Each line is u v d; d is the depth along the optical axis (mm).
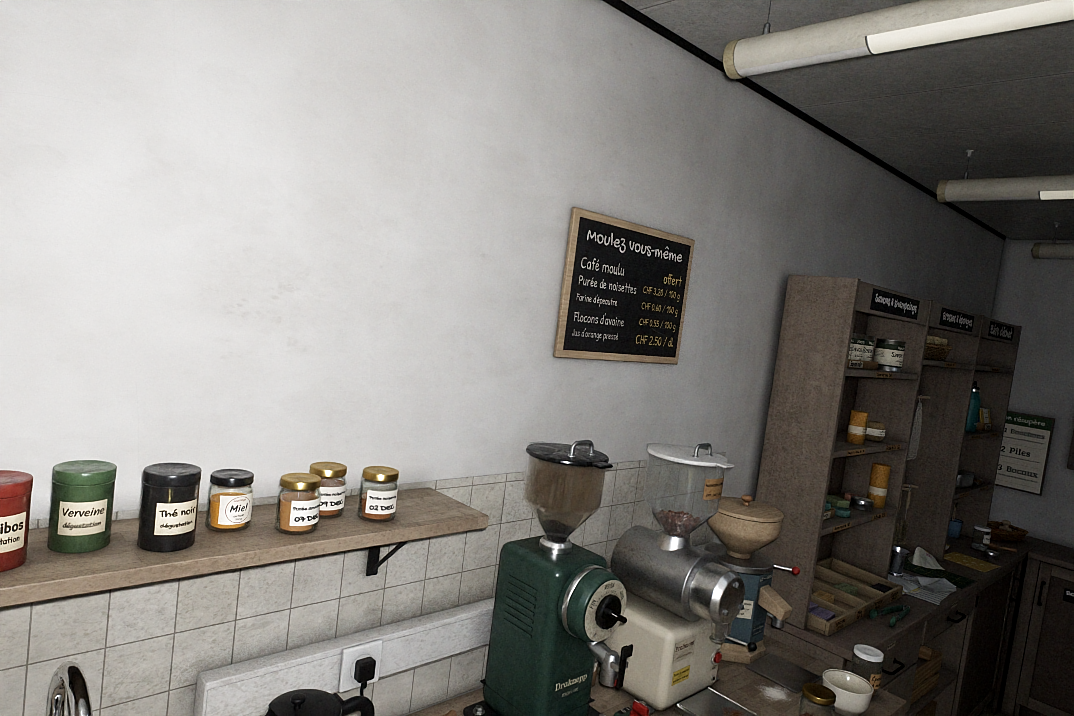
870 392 2813
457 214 1435
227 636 1223
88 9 968
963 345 3198
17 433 979
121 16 996
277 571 1270
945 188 2471
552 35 1543
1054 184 2241
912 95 2001
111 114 1003
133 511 1093
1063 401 3856
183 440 1130
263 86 1141
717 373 2183
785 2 1542
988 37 1587
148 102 1033
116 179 1018
